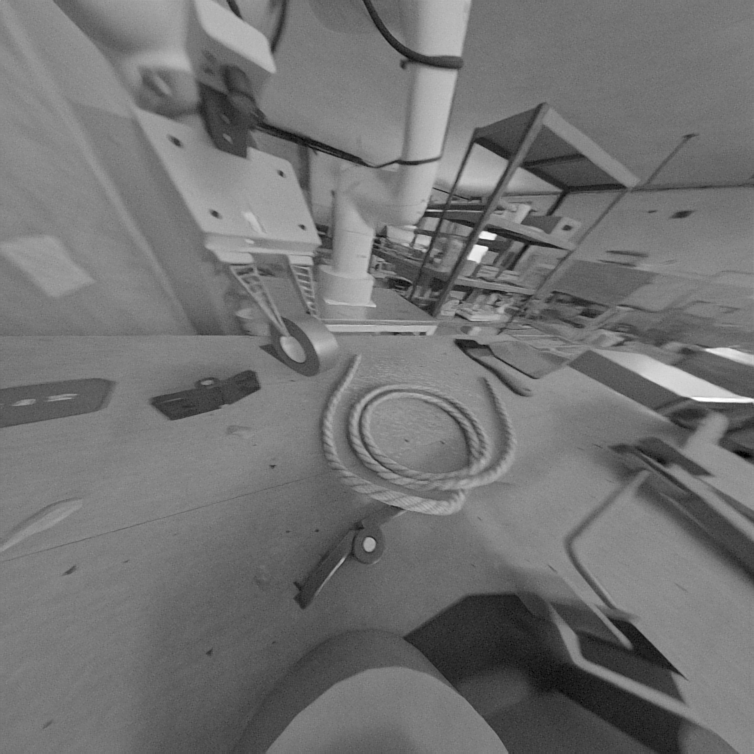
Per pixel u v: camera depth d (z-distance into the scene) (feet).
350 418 0.738
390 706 0.231
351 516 0.512
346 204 1.169
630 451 0.839
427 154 0.877
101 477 0.481
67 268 1.977
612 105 8.546
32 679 0.282
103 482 0.474
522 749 0.263
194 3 0.318
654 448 0.781
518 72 8.045
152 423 0.611
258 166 0.569
